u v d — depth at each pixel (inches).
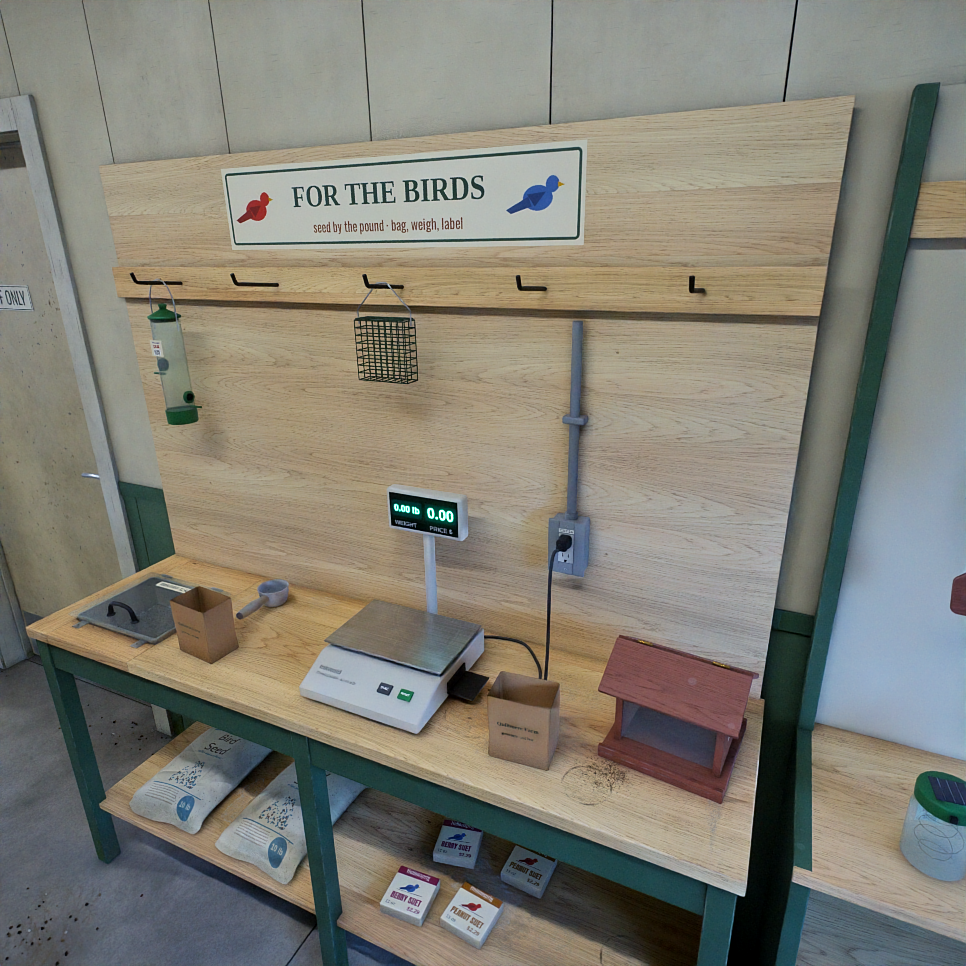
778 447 47.84
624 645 49.21
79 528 99.40
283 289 61.24
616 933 60.36
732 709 44.07
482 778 47.11
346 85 54.43
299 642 63.72
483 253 52.72
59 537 102.52
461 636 57.80
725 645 54.55
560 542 54.15
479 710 54.01
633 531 54.82
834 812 44.96
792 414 46.73
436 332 56.79
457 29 49.30
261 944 68.47
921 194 39.13
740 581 52.25
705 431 49.70
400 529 60.63
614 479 54.07
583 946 59.29
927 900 38.97
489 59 49.00
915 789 40.56
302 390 65.24
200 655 60.97
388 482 64.29
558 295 50.32
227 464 73.22
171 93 62.09
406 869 65.47
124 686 63.70
